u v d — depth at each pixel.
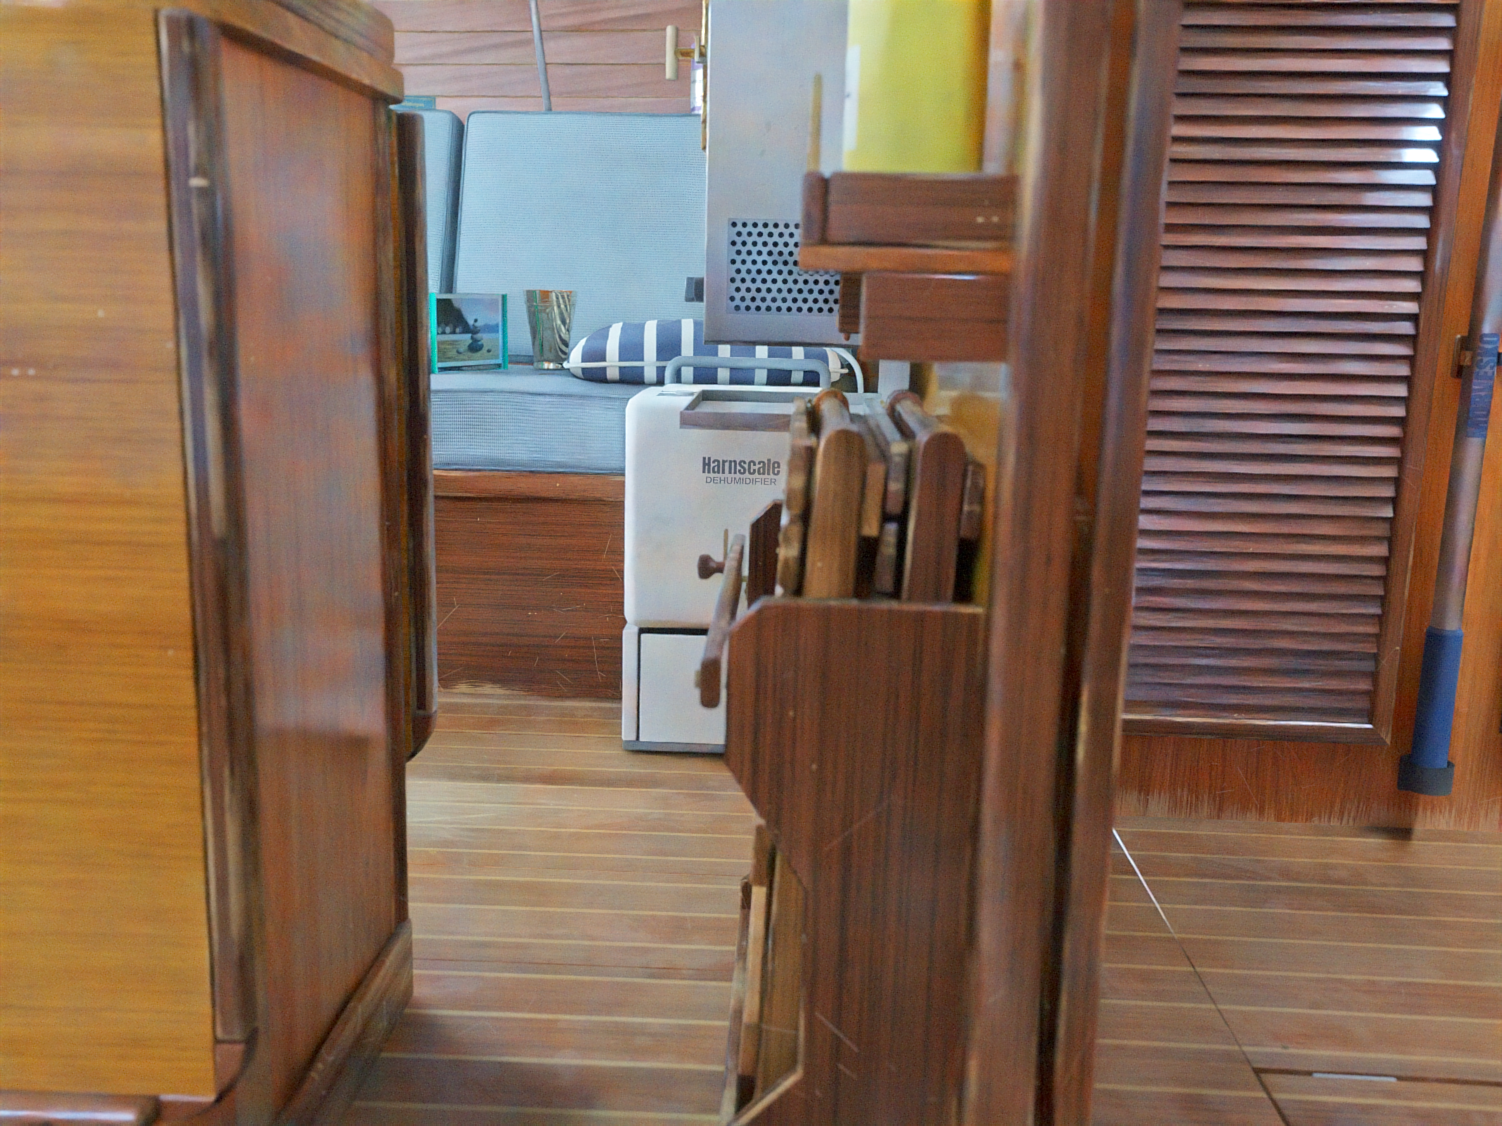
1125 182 0.652
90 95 0.648
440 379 1.875
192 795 0.715
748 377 1.846
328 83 0.878
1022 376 0.668
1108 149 0.886
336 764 0.933
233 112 0.734
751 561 1.161
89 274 0.664
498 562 1.881
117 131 0.651
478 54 2.675
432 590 1.091
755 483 1.617
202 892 0.725
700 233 2.314
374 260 0.982
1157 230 0.653
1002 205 0.720
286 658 0.833
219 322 0.676
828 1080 0.845
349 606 0.949
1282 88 1.371
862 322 0.736
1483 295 1.378
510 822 1.475
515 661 1.908
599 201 2.332
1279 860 1.430
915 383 1.294
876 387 1.906
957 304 0.731
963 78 0.735
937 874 0.816
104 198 0.657
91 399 0.676
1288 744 1.515
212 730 0.707
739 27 1.263
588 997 1.121
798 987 0.867
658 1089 0.998
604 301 2.311
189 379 0.672
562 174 2.343
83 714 0.708
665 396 1.618
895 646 0.790
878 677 0.794
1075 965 0.729
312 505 0.870
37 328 0.670
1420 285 1.403
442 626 1.902
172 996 0.737
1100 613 0.692
